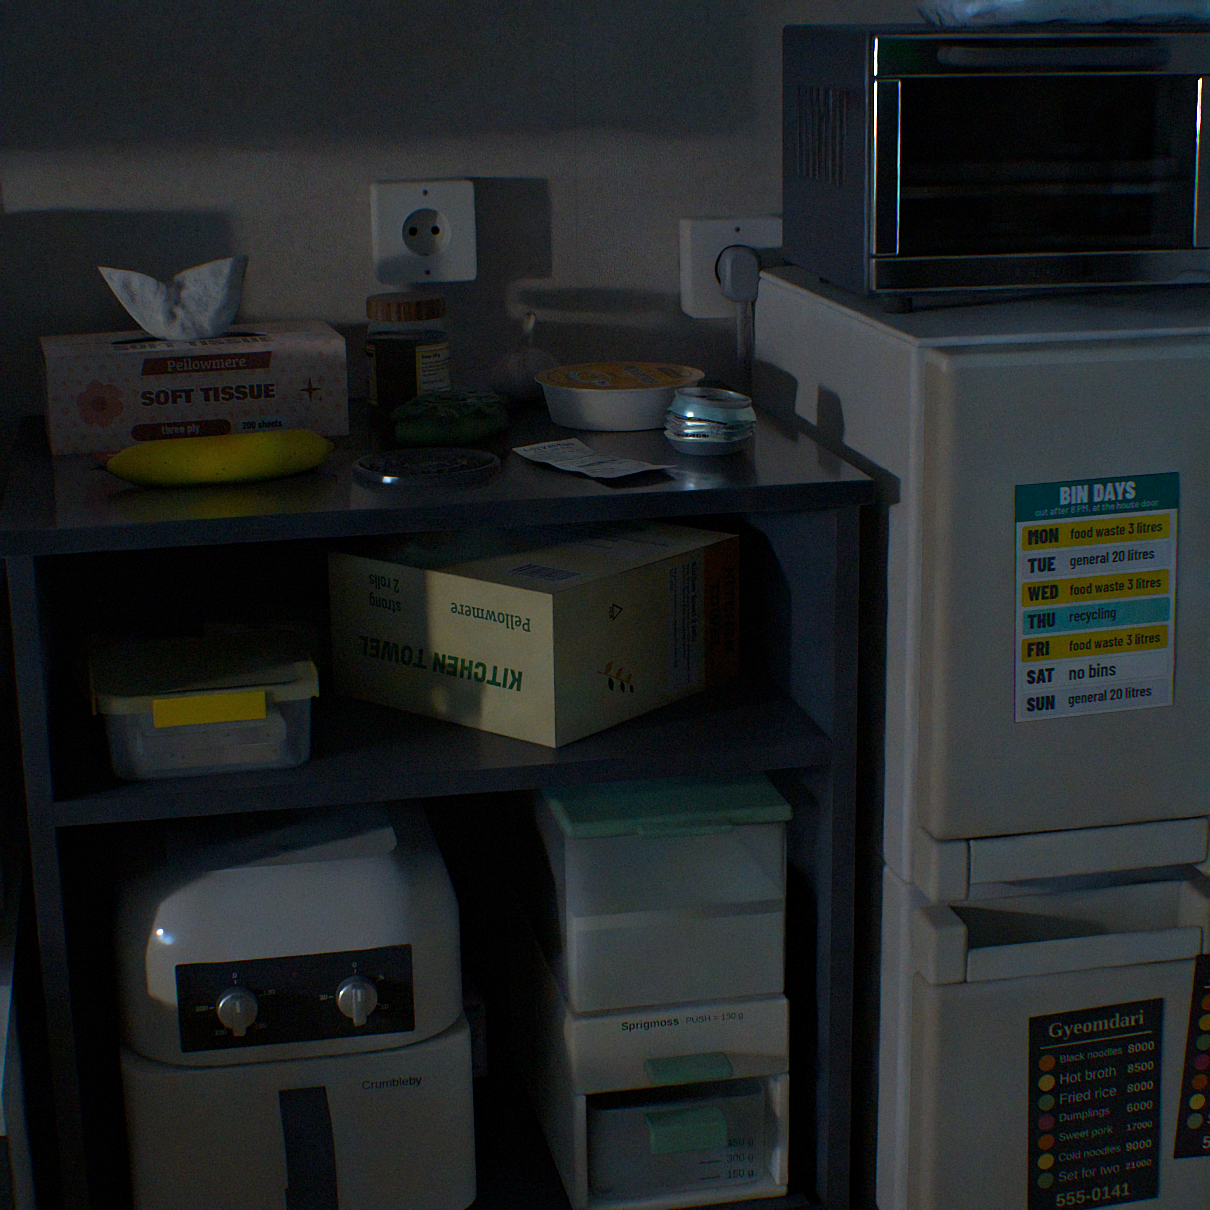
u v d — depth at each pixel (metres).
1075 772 1.656
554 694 1.703
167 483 1.657
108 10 1.897
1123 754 1.660
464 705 1.764
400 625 1.790
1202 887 1.728
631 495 1.618
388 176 1.978
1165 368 1.592
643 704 1.788
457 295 2.015
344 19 1.938
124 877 1.729
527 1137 1.937
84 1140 1.700
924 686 1.643
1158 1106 1.740
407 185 1.945
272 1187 1.726
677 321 2.060
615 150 2.011
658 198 2.029
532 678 1.714
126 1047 1.730
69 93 1.908
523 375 1.940
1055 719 1.642
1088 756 1.655
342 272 1.991
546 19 1.971
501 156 1.993
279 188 1.962
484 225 2.005
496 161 1.993
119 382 1.787
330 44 1.941
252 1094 1.704
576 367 1.923
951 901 1.663
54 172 1.921
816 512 1.725
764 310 1.991
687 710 1.798
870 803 1.787
